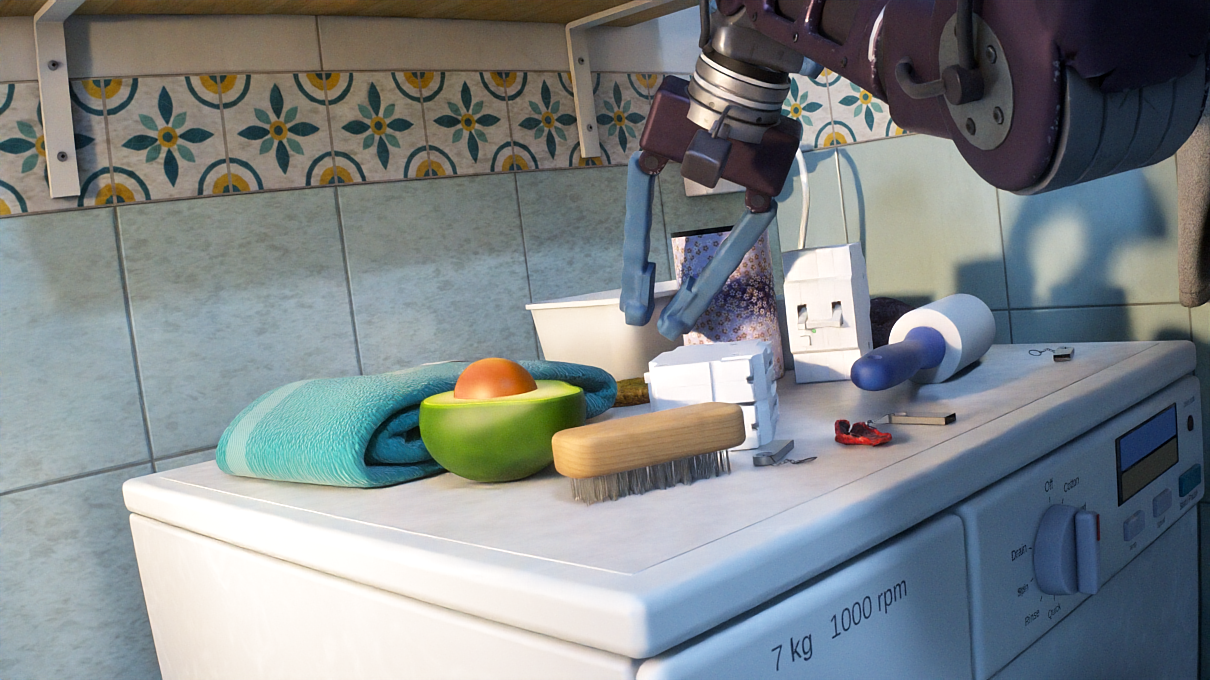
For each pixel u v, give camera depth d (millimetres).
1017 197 1127
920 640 492
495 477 583
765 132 717
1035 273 1126
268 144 905
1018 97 386
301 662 578
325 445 617
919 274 1229
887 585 473
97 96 803
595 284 1156
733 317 835
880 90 520
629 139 1191
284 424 658
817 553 441
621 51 1187
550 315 966
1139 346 776
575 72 1132
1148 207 1025
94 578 797
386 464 635
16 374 761
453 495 580
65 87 780
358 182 964
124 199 819
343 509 576
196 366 861
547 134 1113
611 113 1173
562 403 552
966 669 522
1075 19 353
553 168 1117
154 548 726
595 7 1067
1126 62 362
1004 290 1155
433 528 512
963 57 402
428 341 1014
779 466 551
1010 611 554
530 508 529
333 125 947
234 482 695
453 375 681
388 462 630
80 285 796
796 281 807
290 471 642
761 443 610
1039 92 375
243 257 890
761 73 698
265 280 904
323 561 535
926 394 701
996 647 543
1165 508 707
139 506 731
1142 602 710
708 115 710
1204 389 1009
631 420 541
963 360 736
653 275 803
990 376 737
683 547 430
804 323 796
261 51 901
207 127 867
